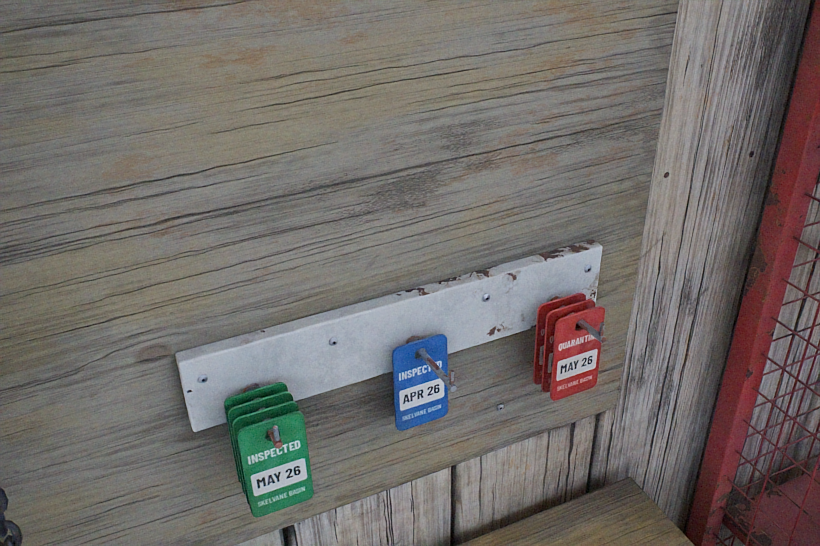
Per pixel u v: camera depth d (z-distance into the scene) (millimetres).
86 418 600
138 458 638
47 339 556
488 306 698
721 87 761
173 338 599
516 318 720
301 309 635
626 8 628
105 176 519
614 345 824
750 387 944
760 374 939
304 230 601
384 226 631
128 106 504
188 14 492
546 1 594
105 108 498
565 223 712
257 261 597
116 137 510
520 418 817
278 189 576
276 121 550
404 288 670
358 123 577
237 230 578
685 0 693
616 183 714
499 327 717
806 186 805
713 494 1034
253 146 552
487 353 750
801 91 764
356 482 759
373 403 719
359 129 580
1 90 469
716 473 1018
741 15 728
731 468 1018
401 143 601
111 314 568
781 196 817
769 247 847
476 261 689
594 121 669
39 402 577
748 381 936
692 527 1093
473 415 784
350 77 558
